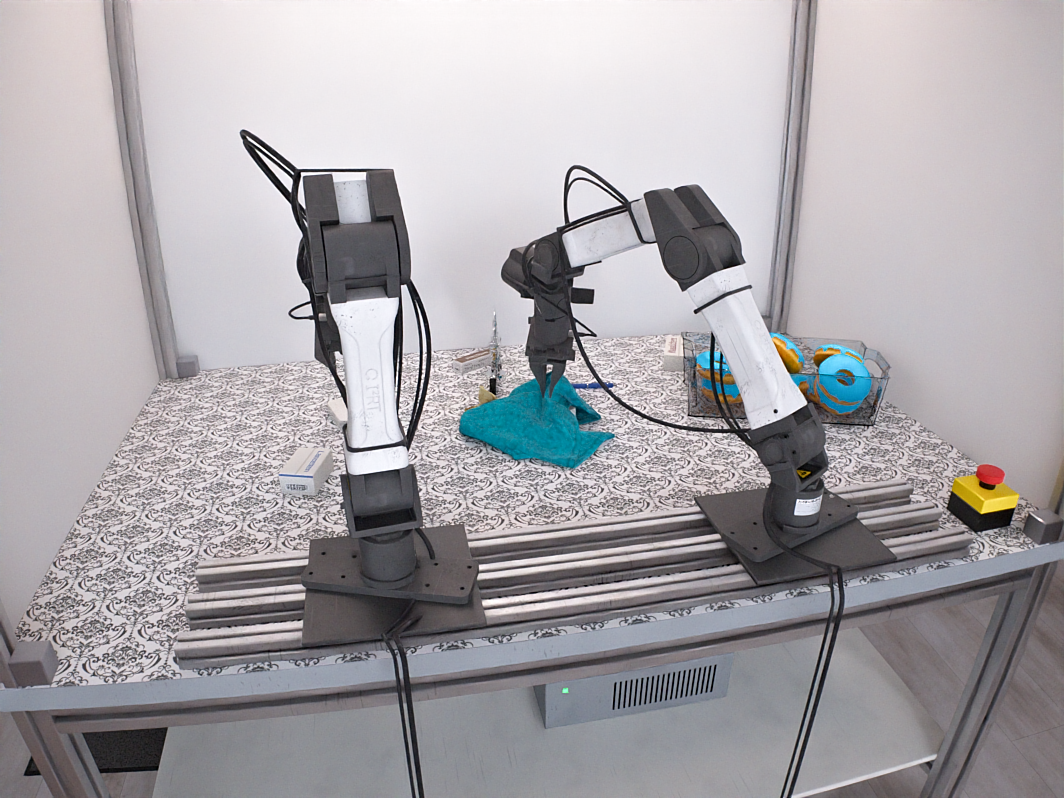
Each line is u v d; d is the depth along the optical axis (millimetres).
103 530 1015
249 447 1250
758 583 860
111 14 1226
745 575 880
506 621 828
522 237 1600
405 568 842
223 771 1211
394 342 810
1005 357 1096
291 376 1537
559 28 1438
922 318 1287
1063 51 896
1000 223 1074
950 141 1157
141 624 838
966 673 1701
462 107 1467
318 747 1270
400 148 1476
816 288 1626
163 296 1459
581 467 1186
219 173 1423
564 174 1562
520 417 1246
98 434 1159
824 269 1586
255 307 1546
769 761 1234
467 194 1540
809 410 922
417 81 1429
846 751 1242
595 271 1663
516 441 1213
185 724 801
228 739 1277
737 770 1220
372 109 1434
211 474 1165
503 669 853
